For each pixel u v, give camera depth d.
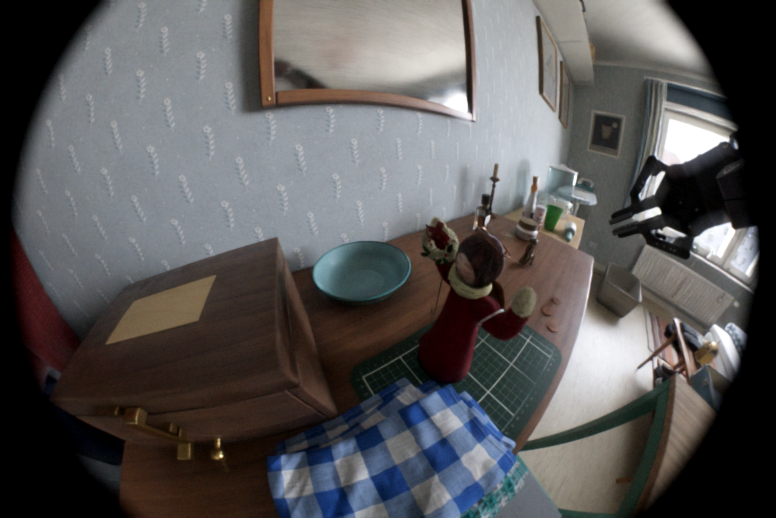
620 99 0.645
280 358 0.074
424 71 0.301
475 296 0.119
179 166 0.171
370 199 0.397
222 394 0.059
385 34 0.223
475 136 0.485
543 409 0.111
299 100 0.219
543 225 0.673
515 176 0.742
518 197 0.855
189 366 0.057
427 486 0.063
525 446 0.315
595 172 1.230
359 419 0.132
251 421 0.081
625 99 0.598
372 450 0.093
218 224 0.246
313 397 0.096
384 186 0.401
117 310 0.068
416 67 0.288
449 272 0.140
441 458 0.082
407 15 0.212
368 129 0.323
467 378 0.164
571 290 0.254
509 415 0.117
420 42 0.259
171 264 0.210
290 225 0.326
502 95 0.471
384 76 0.272
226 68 0.145
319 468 0.076
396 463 0.082
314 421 0.120
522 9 0.303
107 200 0.099
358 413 0.138
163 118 0.123
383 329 0.237
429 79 0.316
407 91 0.309
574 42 0.422
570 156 1.437
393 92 0.297
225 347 0.073
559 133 1.011
